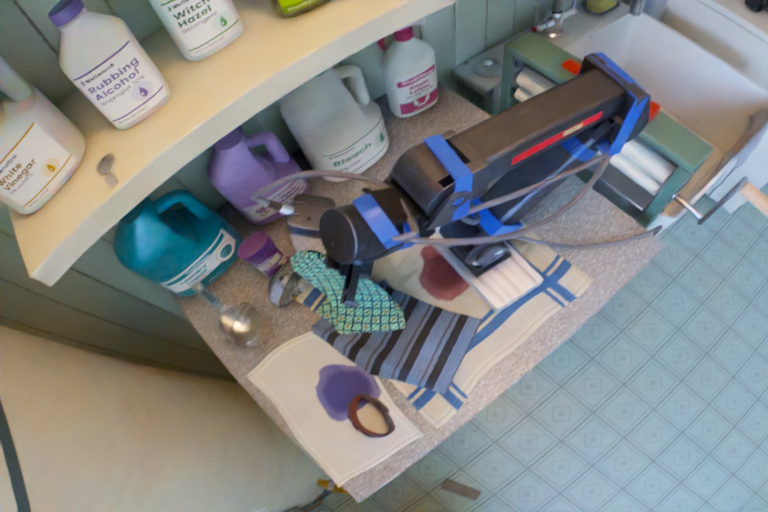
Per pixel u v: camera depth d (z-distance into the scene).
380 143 0.875
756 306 1.732
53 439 0.336
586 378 1.641
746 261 1.803
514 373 0.769
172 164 0.429
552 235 0.859
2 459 0.244
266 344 0.783
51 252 0.367
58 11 0.251
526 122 0.487
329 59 0.478
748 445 1.524
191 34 0.409
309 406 0.744
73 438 0.370
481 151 0.474
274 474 0.882
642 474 1.502
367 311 0.787
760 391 1.603
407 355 0.758
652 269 1.791
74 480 0.334
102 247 0.701
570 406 1.604
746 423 1.558
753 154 1.510
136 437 0.495
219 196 0.862
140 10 0.442
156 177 0.424
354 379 0.762
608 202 0.884
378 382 0.761
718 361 1.653
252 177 0.722
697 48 1.132
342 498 1.471
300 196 0.531
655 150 0.793
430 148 0.465
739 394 1.602
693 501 1.451
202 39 0.425
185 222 0.711
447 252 0.813
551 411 1.598
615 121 0.550
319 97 0.687
